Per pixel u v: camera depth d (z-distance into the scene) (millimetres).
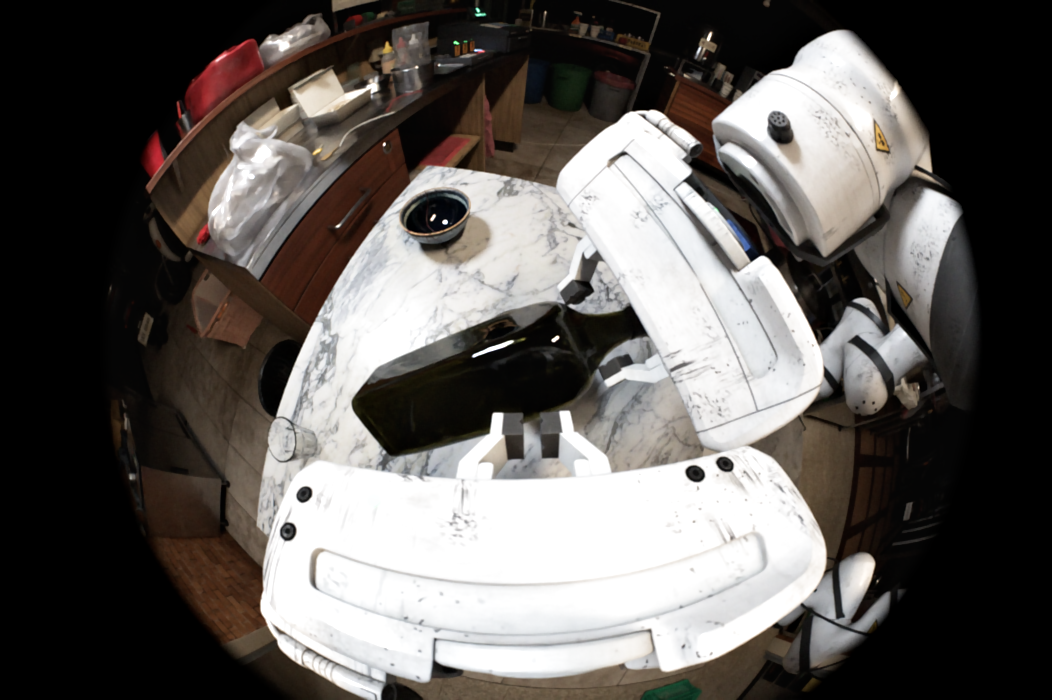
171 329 823
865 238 57
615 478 86
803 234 77
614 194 141
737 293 103
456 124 1011
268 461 273
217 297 883
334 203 442
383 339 379
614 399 386
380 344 375
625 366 166
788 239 88
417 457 325
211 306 829
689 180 121
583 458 107
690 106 1395
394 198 655
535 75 1851
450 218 461
